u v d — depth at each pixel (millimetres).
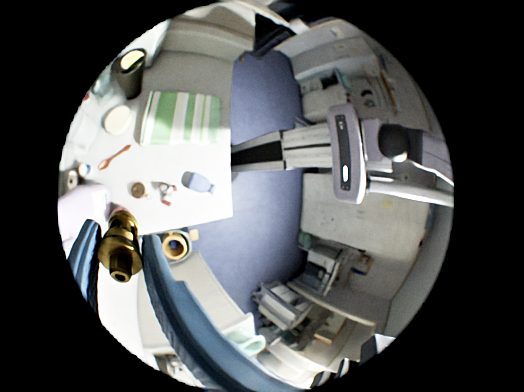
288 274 2371
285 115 1680
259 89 1324
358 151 220
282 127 1668
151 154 255
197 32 125
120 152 191
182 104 267
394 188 261
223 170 400
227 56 284
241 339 333
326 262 1901
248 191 1456
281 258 2079
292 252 2281
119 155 192
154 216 282
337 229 1648
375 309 1006
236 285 1530
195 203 357
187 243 899
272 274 2002
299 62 1448
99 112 101
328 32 543
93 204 104
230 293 1481
